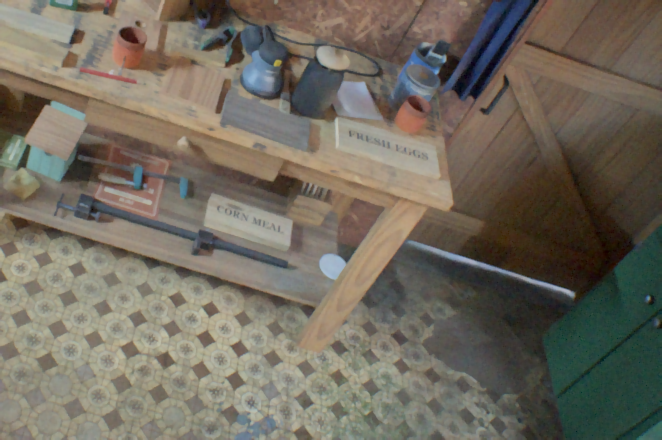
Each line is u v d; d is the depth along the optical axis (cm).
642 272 255.2
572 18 247.8
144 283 267.1
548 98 268.0
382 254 233.0
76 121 256.8
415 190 210.3
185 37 228.3
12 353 234.8
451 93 257.3
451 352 286.4
